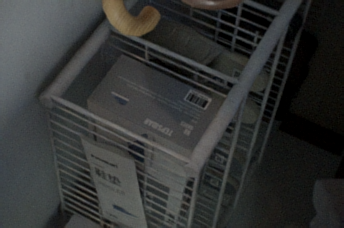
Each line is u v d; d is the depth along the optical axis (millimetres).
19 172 1063
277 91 1644
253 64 1025
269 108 1746
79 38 1055
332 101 1966
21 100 962
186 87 1063
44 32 937
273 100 1676
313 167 1989
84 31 1062
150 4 1235
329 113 2012
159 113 1030
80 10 1015
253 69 1020
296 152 2018
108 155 995
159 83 1064
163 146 930
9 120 954
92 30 1089
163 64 1320
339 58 1825
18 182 1076
